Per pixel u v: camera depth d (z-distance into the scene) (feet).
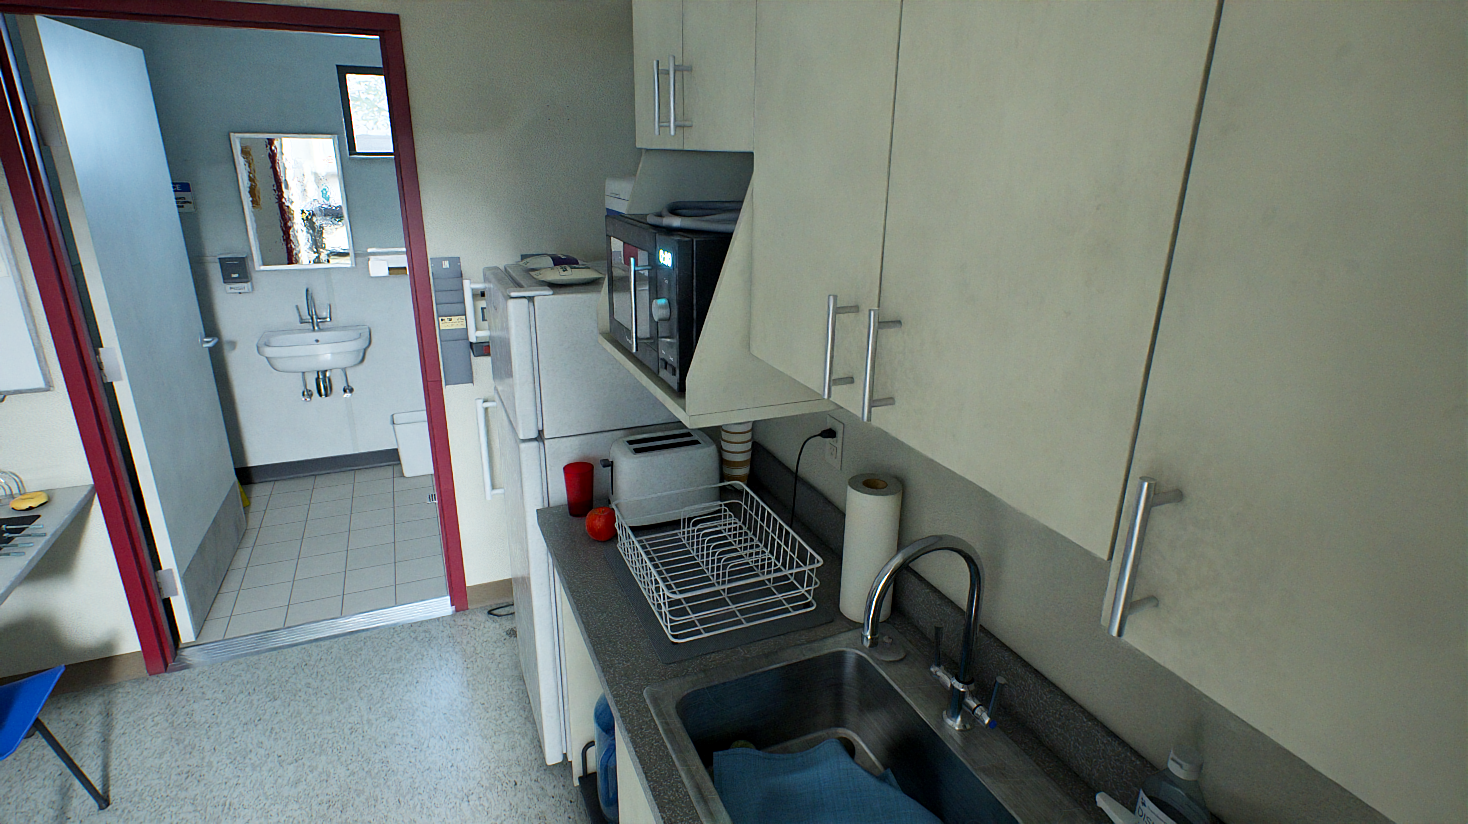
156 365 9.102
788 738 4.692
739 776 4.255
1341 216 1.532
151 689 8.581
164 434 9.105
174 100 11.663
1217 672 1.898
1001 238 2.404
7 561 6.529
